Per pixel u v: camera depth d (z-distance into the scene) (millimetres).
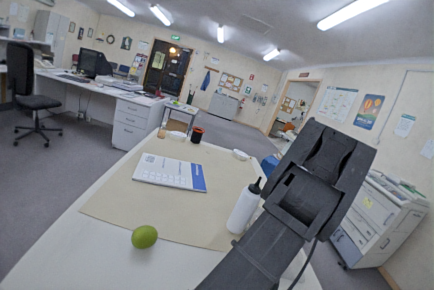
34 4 2578
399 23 1222
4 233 618
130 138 1983
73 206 394
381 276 1315
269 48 4289
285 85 5757
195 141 1147
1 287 147
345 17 1551
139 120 1913
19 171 1049
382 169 1843
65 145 1664
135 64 5858
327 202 144
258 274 130
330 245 1664
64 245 292
